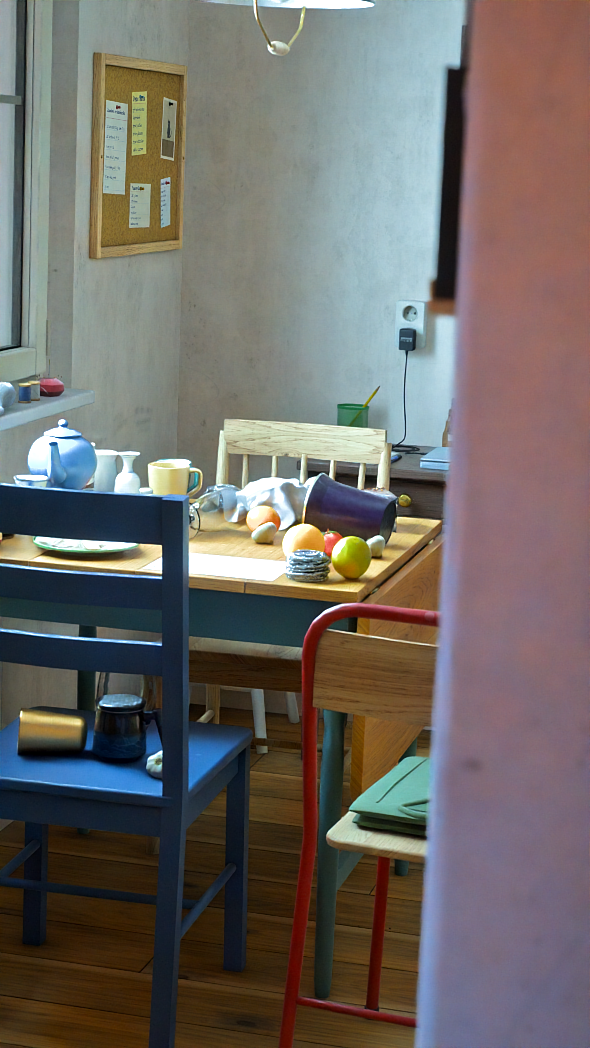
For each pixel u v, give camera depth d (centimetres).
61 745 348.7
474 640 100.0
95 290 477.0
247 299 534.2
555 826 100.5
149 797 331.9
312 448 463.1
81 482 397.7
